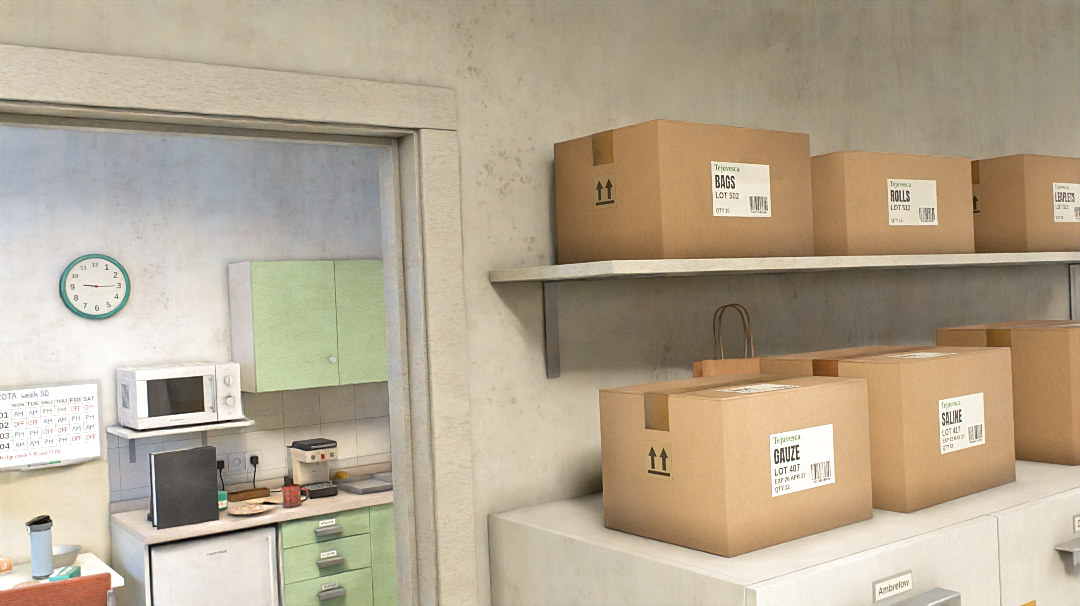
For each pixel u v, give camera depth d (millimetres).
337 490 4835
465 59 1560
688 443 1296
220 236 4950
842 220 1689
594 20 1714
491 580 1562
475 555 1538
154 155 4773
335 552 4623
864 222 1704
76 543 4536
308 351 4854
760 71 1957
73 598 3670
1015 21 2515
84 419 4556
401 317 1541
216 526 4287
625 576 1299
